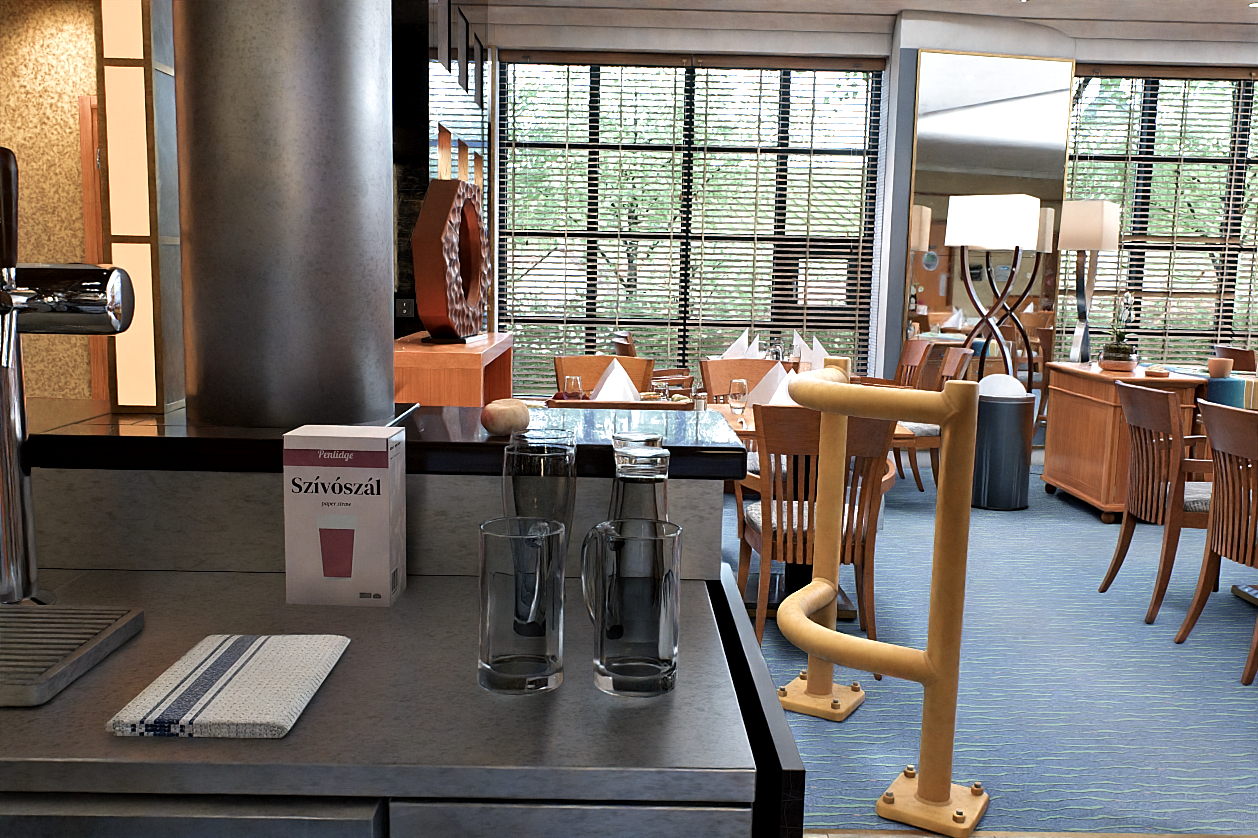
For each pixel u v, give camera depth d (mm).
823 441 3355
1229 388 5938
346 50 1528
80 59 5894
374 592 1345
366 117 1568
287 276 1524
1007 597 4662
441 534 1480
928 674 2736
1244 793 2934
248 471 1457
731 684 1120
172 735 970
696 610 1358
